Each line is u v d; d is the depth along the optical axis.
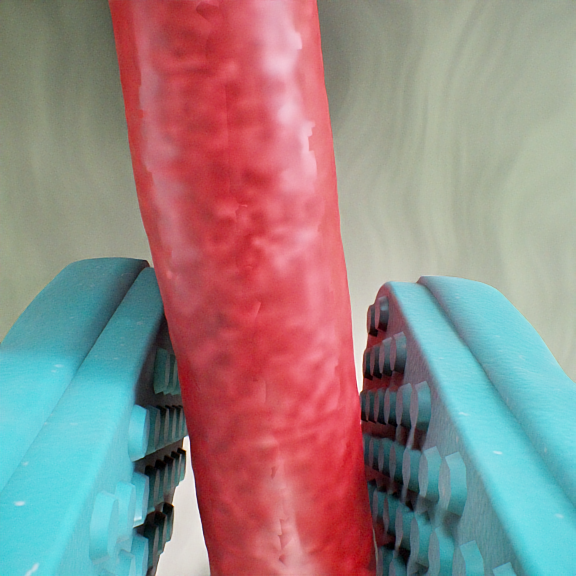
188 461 0.115
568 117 0.104
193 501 0.117
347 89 0.101
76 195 0.103
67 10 0.096
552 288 0.111
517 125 0.104
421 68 0.101
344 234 0.107
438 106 0.102
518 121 0.104
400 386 0.053
